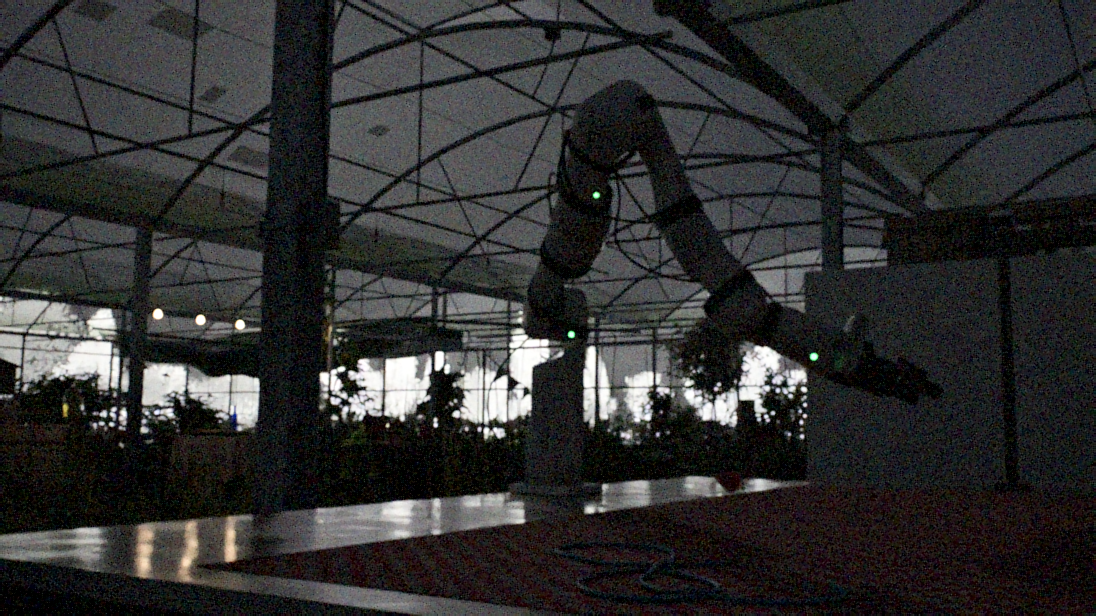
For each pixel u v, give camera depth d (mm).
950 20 5482
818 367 1459
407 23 7352
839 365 1417
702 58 6246
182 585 695
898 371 1436
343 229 10447
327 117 2342
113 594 732
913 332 2591
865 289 2667
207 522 1123
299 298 2238
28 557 811
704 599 648
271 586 685
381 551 877
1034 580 741
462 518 1213
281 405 2204
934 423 2541
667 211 1408
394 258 11483
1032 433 2421
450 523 1148
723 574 761
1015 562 843
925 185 7424
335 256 10735
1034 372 2433
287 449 2187
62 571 765
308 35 2303
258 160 8954
